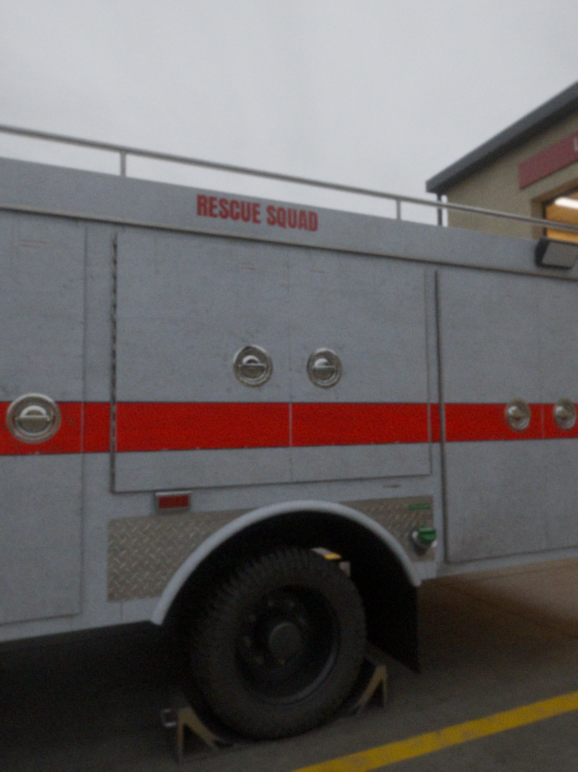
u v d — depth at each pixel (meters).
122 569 1.810
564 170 6.812
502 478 2.441
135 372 1.857
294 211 2.146
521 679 2.535
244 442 1.989
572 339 2.669
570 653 2.812
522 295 2.562
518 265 2.584
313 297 2.138
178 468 1.891
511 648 2.885
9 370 1.709
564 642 2.953
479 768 1.887
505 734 2.090
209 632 1.995
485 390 2.438
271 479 2.020
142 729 2.160
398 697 2.385
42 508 1.719
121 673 2.655
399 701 2.350
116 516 1.815
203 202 2.005
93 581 1.775
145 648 2.951
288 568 2.111
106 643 3.027
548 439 2.564
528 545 2.473
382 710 2.251
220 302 1.990
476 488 2.382
